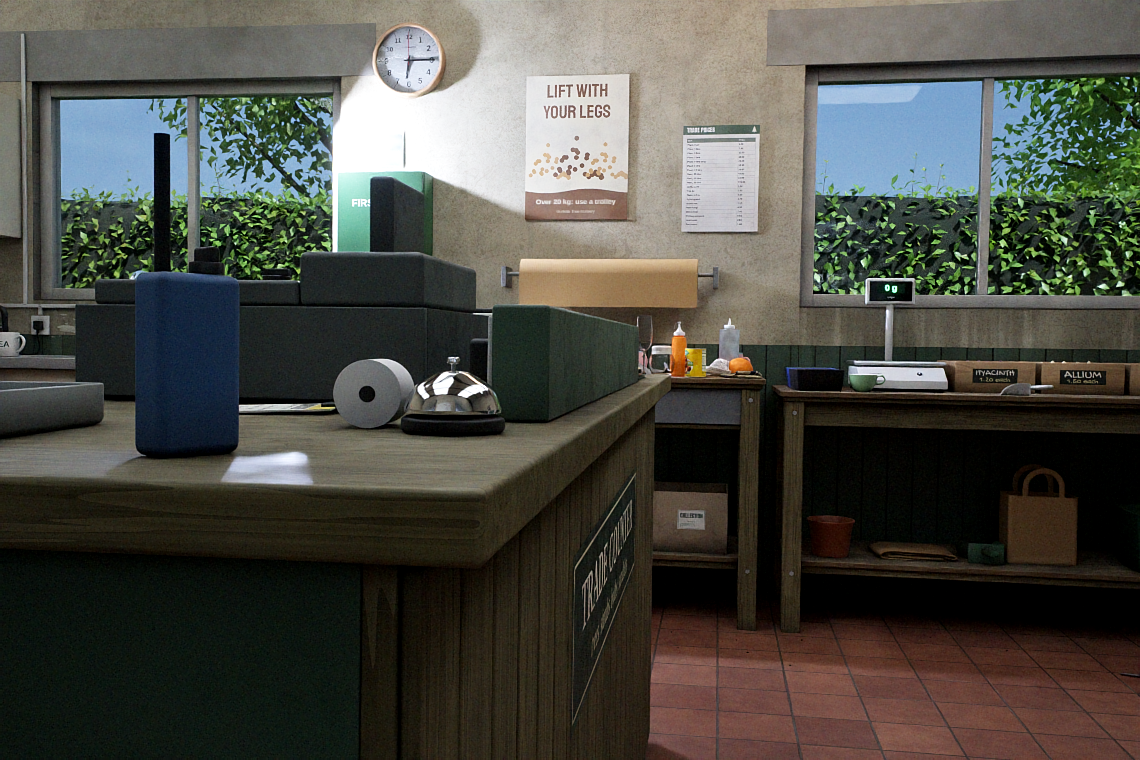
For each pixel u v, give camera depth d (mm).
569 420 1018
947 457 4117
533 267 4173
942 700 3000
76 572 581
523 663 861
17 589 586
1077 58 4034
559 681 1066
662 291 4095
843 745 2648
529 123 4313
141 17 4552
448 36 4358
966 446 4106
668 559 3793
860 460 4166
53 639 584
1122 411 3509
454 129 4366
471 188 4363
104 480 557
